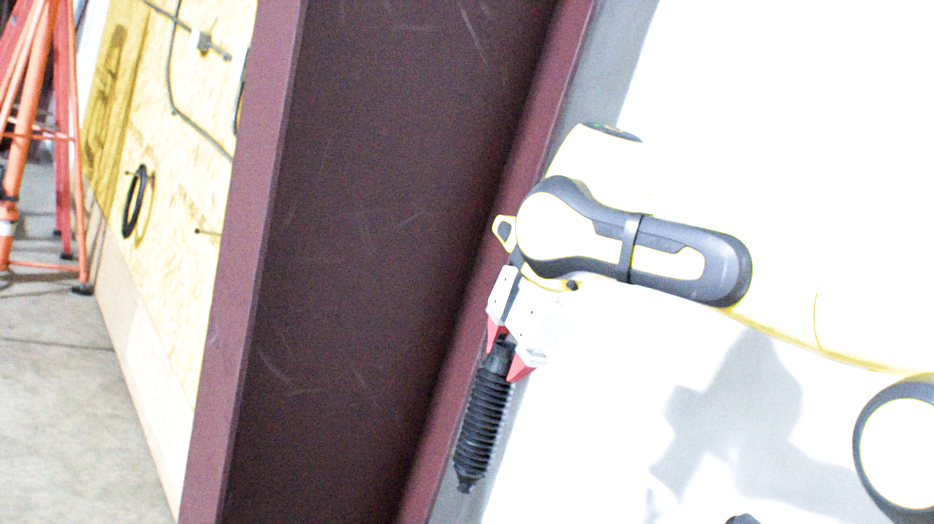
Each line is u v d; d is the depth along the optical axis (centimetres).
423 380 170.9
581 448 156.8
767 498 124.3
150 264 405.1
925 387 64.1
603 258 87.8
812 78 129.1
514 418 174.1
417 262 162.8
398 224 159.0
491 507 175.8
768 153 133.2
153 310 389.0
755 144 135.6
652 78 156.6
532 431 168.8
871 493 66.2
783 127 131.7
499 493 174.4
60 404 374.1
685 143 147.5
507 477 173.0
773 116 133.6
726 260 79.4
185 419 329.0
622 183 99.9
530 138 158.8
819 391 120.1
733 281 79.1
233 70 327.5
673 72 152.3
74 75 455.7
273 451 162.6
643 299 149.8
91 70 635.2
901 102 117.0
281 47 136.5
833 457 117.1
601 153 100.7
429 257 163.4
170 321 365.1
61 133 510.4
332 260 156.0
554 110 154.3
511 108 161.0
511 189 161.3
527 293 109.1
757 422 127.6
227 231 154.5
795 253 78.1
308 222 152.1
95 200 531.6
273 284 153.0
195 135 376.4
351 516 173.6
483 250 165.7
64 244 526.1
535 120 158.4
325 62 145.1
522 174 159.2
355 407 166.7
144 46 485.6
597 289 159.9
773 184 131.5
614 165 100.4
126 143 485.8
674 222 83.8
